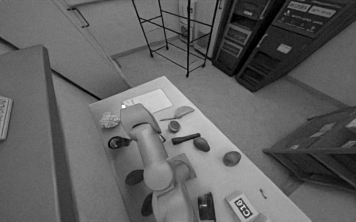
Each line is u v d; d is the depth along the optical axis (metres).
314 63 1.518
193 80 2.008
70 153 0.397
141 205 0.453
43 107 0.209
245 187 0.471
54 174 0.149
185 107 0.666
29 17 0.424
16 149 0.168
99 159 0.503
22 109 0.209
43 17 0.440
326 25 0.836
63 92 0.594
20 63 0.290
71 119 0.514
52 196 0.135
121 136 0.613
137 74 2.156
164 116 0.670
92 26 1.847
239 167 0.511
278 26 1.055
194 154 0.549
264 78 1.473
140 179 0.458
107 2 1.703
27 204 0.132
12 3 0.383
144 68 2.246
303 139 1.130
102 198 0.392
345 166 0.751
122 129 0.636
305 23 0.911
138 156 0.554
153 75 2.122
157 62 2.334
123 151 0.570
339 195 0.801
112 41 2.167
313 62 1.520
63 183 0.150
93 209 0.342
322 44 1.263
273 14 1.132
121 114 0.283
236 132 1.462
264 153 1.313
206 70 2.138
